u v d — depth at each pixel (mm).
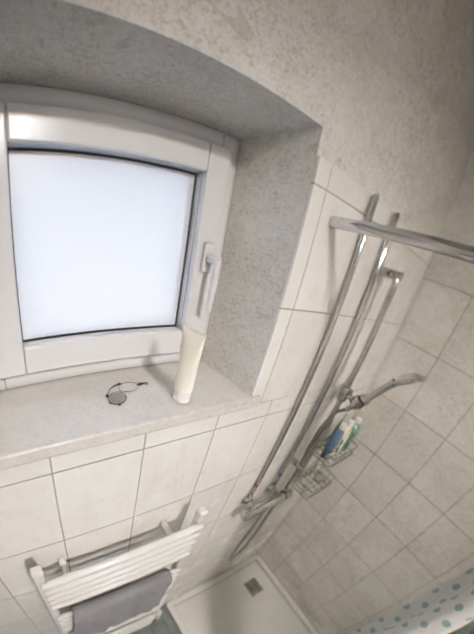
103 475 602
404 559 960
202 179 452
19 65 213
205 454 725
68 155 365
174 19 154
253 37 178
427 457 830
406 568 952
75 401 581
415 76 233
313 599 1512
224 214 528
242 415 688
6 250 410
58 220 438
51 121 297
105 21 149
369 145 318
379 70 222
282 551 1726
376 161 345
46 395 594
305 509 1498
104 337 606
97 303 582
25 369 575
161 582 938
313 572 1496
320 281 501
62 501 600
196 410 585
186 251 574
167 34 164
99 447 544
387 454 995
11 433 493
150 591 951
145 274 579
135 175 427
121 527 780
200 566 1443
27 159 346
